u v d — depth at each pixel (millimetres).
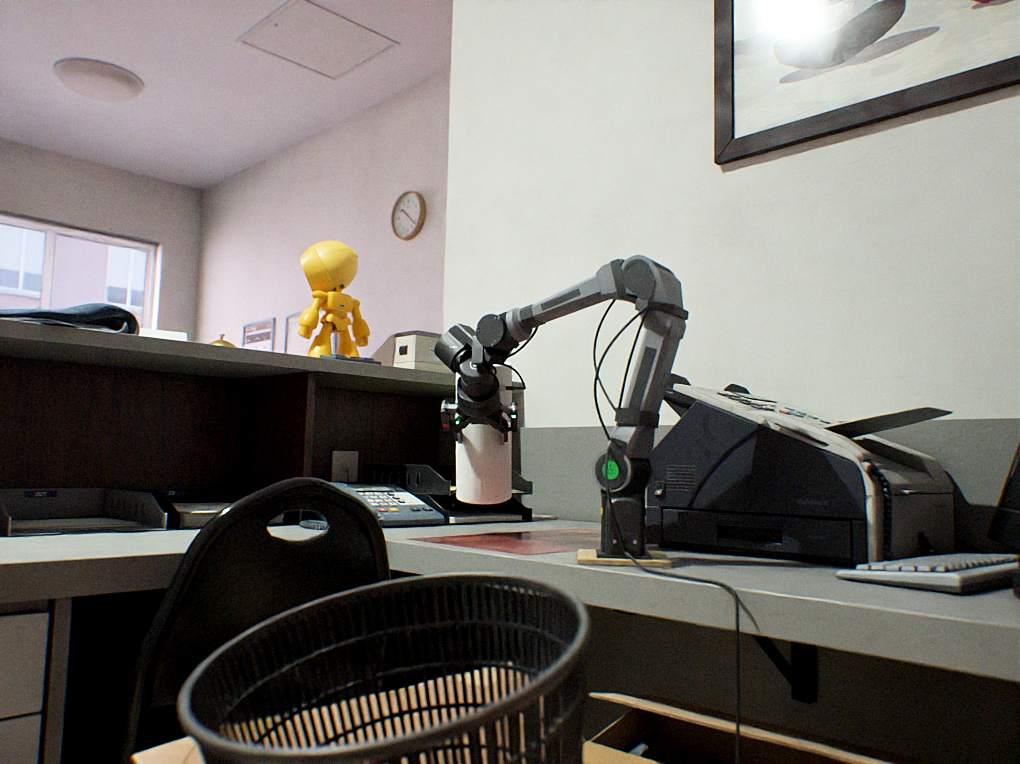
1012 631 757
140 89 4840
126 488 1792
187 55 4481
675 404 1456
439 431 2449
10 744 1039
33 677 1061
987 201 1460
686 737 1175
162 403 1877
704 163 1890
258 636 754
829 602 879
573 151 2186
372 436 2282
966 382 1460
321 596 1215
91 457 1764
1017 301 1414
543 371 2195
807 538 1227
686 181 1921
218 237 6458
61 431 1725
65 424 1731
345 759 510
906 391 1531
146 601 1829
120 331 1563
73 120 5392
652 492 1426
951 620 794
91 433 1766
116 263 6276
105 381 1792
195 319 6632
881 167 1600
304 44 4324
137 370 1842
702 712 1077
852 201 1635
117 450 1802
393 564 1421
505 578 796
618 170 2070
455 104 2560
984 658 771
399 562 1409
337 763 512
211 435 1955
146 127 5480
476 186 2455
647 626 1892
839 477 1202
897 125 1585
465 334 1376
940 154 1524
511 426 1478
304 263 2044
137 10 4038
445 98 4549
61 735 1080
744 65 1819
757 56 1798
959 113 1506
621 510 1153
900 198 1569
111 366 1800
